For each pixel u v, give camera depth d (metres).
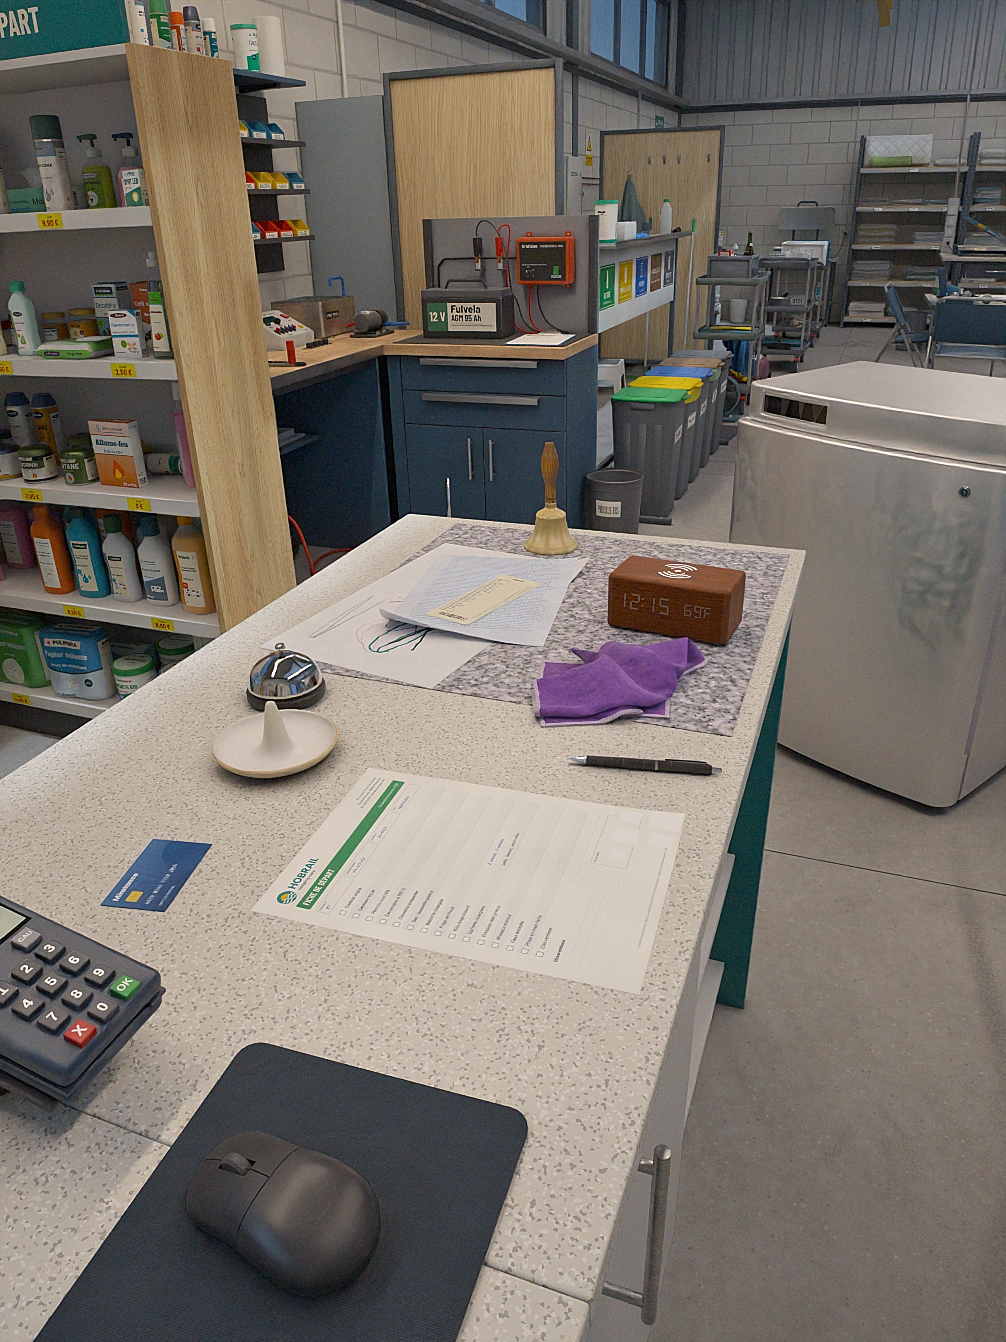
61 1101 0.513
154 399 2.524
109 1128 0.542
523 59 6.646
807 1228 1.403
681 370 5.016
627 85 9.329
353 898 0.722
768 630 1.148
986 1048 1.693
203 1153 0.522
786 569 1.335
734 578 1.108
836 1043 1.717
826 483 2.240
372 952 0.669
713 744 0.912
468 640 1.141
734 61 10.962
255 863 0.764
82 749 0.935
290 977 0.649
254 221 3.913
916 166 10.489
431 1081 0.568
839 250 11.246
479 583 1.310
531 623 1.182
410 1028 0.606
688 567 1.146
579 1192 0.500
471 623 1.186
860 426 2.158
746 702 0.986
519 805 0.826
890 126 10.642
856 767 2.423
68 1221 0.490
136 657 2.676
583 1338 0.443
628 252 4.576
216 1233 0.463
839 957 1.914
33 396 2.522
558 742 0.924
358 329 4.041
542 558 1.398
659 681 0.998
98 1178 0.513
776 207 11.423
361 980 0.645
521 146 3.970
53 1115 0.550
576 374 3.777
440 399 3.843
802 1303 1.304
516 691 1.020
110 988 0.544
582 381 3.866
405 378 3.896
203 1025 0.612
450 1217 0.485
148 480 2.439
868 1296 1.309
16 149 2.351
